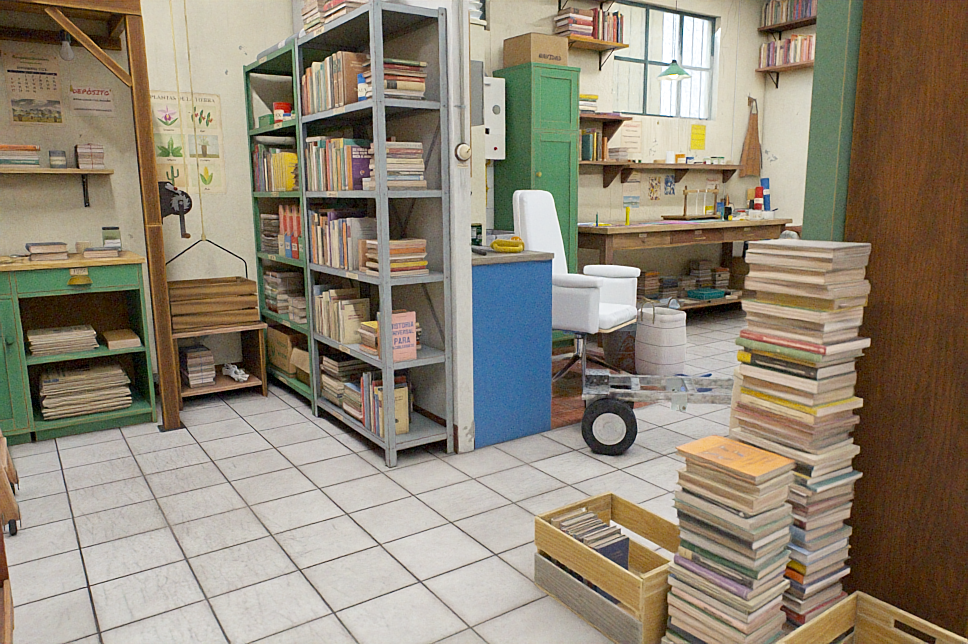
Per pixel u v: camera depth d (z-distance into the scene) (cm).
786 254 162.7
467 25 292.5
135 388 405.0
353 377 358.5
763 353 172.1
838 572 173.3
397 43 327.5
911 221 163.3
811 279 158.8
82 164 366.5
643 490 281.3
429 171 316.0
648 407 388.3
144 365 372.3
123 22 346.5
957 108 153.0
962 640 154.0
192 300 416.9
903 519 172.2
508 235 477.6
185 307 385.1
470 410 321.9
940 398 162.3
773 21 662.1
